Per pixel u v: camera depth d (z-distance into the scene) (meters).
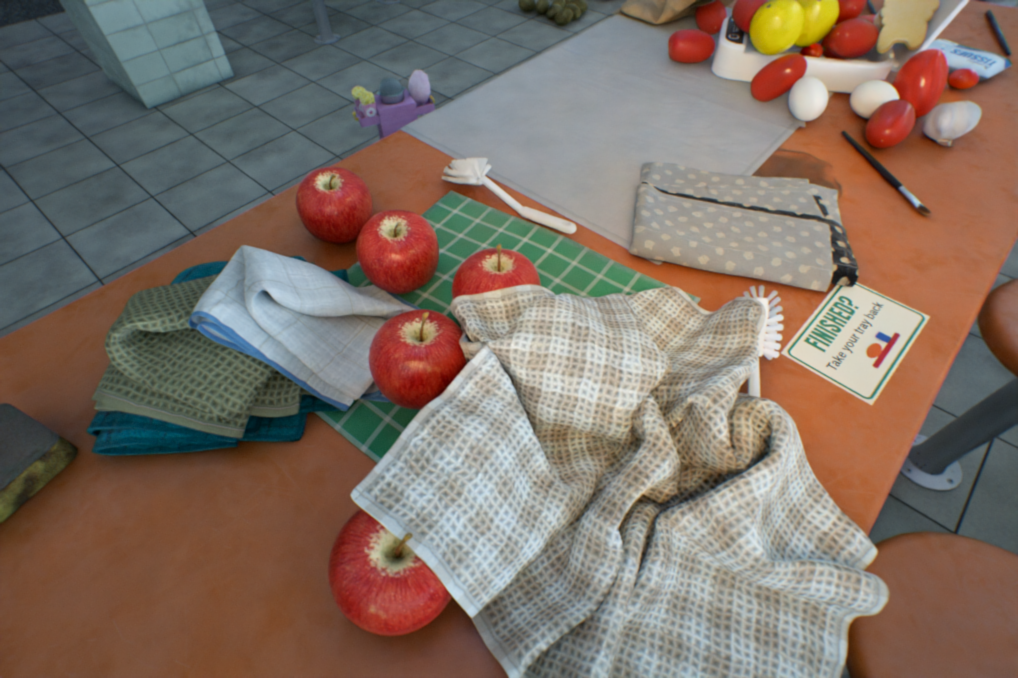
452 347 0.388
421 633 0.323
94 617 0.335
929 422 1.223
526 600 0.327
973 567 0.616
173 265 0.543
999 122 0.668
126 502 0.382
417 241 0.462
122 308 0.506
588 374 0.359
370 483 0.314
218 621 0.331
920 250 0.526
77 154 2.065
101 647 0.324
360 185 0.524
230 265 0.424
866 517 0.360
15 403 0.440
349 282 0.518
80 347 0.476
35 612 0.338
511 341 0.366
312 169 1.956
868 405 0.416
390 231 0.472
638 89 0.753
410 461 0.320
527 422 0.352
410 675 0.309
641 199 0.552
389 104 1.767
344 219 0.515
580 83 0.769
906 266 0.513
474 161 0.576
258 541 0.361
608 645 0.290
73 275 1.623
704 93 0.739
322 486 0.385
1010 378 1.294
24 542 0.366
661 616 0.323
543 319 0.376
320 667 0.313
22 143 2.124
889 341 0.455
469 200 0.596
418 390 0.381
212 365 0.387
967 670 0.556
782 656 0.307
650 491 0.357
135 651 0.322
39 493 0.389
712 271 0.511
